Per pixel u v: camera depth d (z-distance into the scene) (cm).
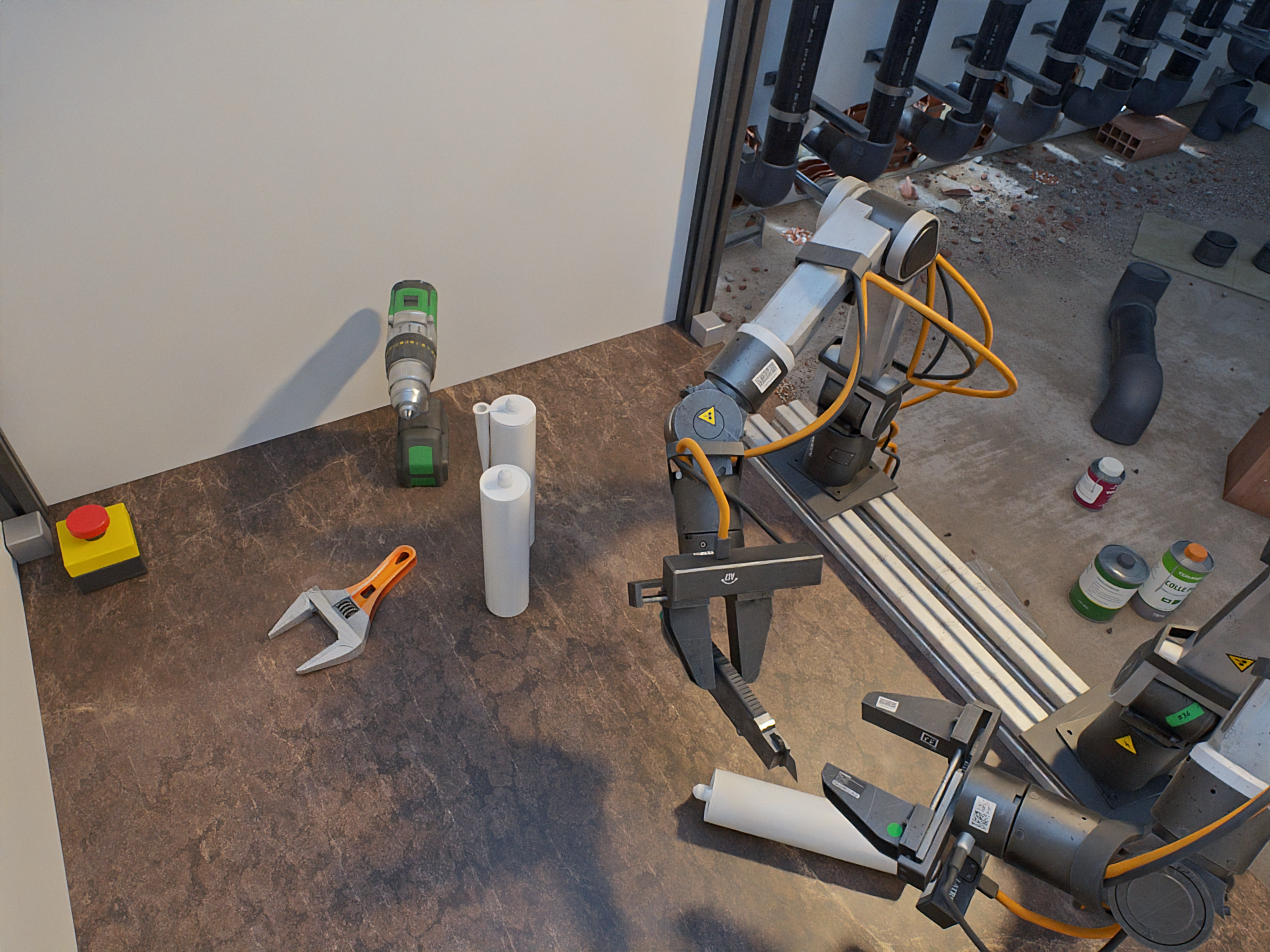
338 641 93.2
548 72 100.5
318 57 86.6
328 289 104.5
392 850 80.6
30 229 83.5
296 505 107.7
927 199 324.5
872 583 105.0
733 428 72.4
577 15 97.7
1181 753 83.3
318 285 103.4
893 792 88.7
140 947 73.5
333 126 91.9
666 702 93.5
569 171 111.1
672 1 102.7
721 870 81.9
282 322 104.2
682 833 84.0
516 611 98.9
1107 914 56.8
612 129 110.2
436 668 93.9
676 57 108.1
